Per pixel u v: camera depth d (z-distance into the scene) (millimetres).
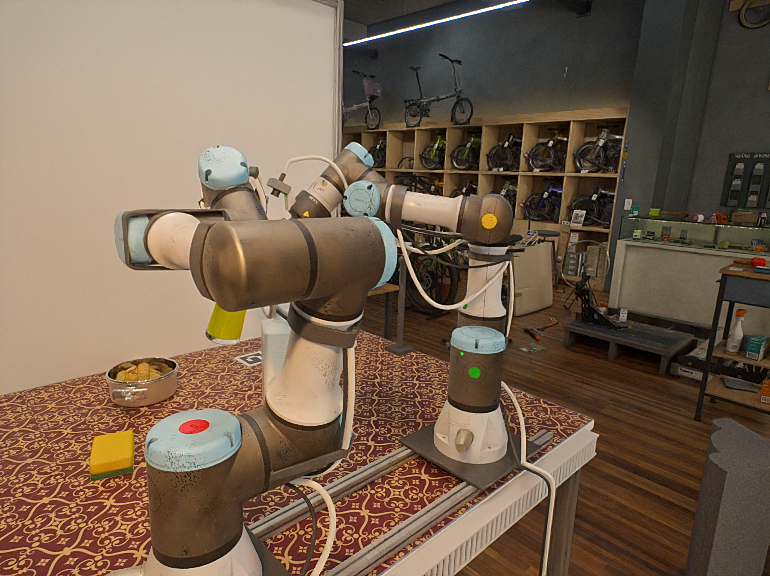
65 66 1017
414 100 8054
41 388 1080
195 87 1199
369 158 935
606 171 6307
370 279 469
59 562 617
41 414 970
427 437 880
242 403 1039
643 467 2377
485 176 7303
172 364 1104
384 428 957
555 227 6300
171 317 1261
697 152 6402
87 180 1078
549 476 782
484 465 802
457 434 815
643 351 4007
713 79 6191
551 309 5195
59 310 1087
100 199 1102
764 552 1403
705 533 1391
